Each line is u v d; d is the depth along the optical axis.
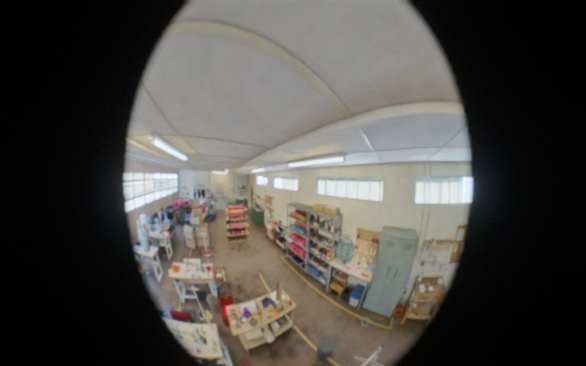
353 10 0.111
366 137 0.905
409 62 0.145
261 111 0.651
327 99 0.527
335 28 0.181
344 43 0.221
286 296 1.496
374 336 0.735
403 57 0.148
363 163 2.347
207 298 1.200
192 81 0.255
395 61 0.185
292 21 0.176
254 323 0.938
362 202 2.454
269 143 1.329
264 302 1.390
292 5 0.130
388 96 0.365
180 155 1.190
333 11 0.133
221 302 1.440
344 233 2.798
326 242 2.885
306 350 0.908
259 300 1.407
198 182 7.672
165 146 0.632
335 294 2.269
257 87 0.441
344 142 1.158
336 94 0.477
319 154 1.836
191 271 1.268
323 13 0.146
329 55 0.280
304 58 0.306
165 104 0.236
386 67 0.232
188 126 0.597
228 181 9.943
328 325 1.414
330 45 0.242
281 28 0.196
